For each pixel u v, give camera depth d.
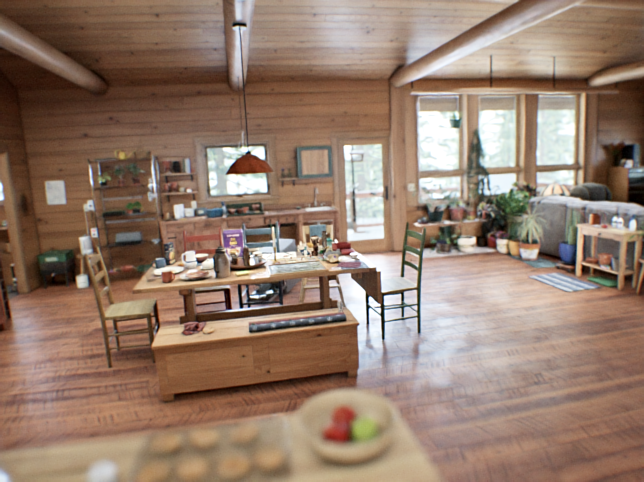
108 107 6.754
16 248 6.236
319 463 1.119
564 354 3.635
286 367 3.342
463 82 7.779
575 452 2.427
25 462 1.155
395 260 7.335
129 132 6.871
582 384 3.144
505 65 7.484
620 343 3.766
